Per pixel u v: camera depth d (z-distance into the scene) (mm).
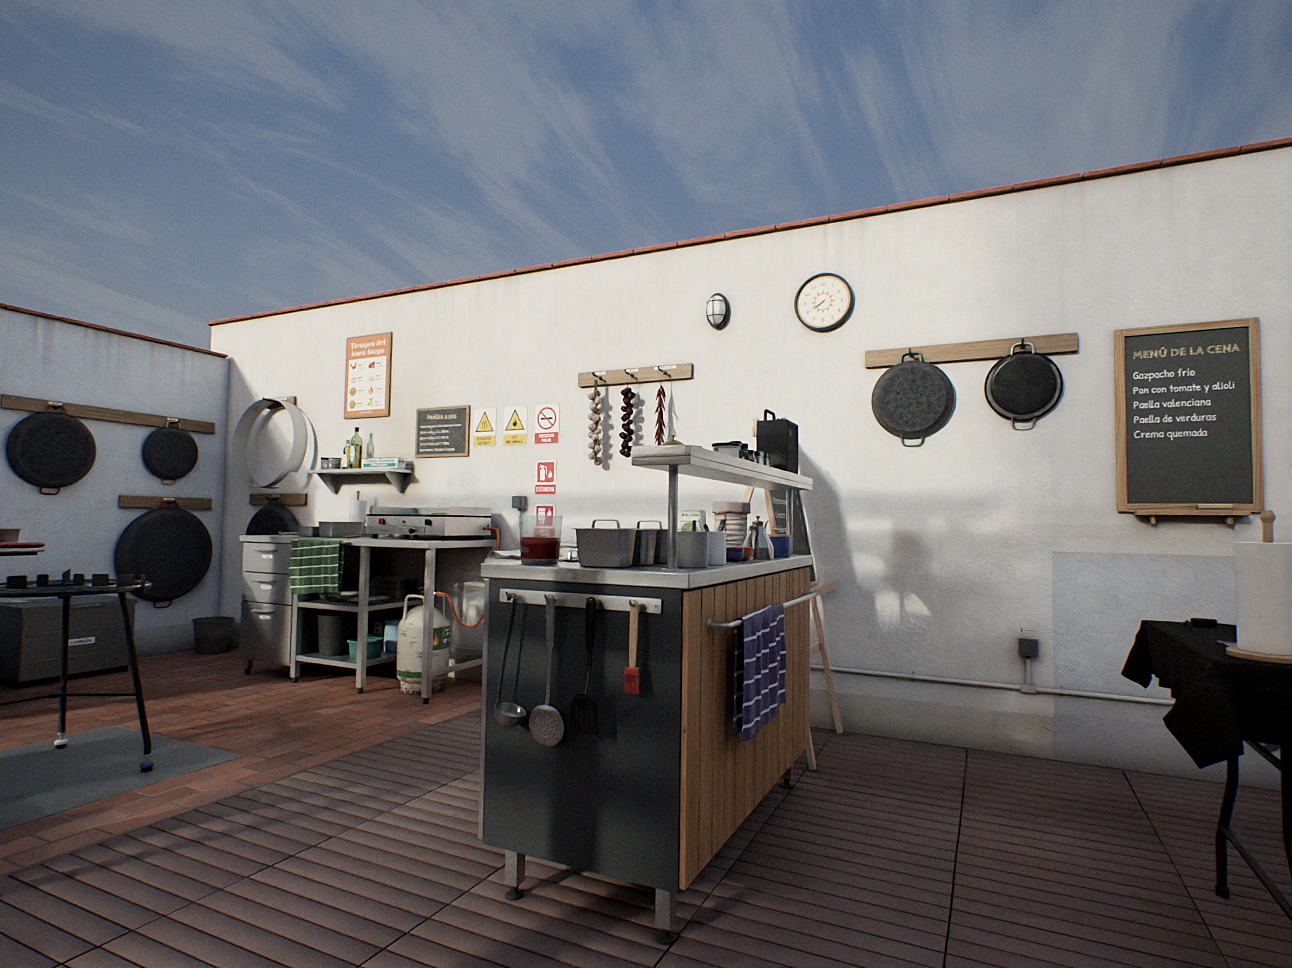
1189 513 2952
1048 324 3283
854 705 3566
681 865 1687
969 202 3455
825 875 2093
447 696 4153
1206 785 2883
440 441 4795
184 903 1888
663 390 4032
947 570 3415
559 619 1860
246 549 4666
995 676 3304
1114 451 3147
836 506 3656
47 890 1942
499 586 1948
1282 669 1430
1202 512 2934
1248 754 2893
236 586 5645
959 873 2121
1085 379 3209
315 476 5321
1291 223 2921
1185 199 3081
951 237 3482
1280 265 2930
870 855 2224
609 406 4264
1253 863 1753
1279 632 1478
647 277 4196
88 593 2700
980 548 3358
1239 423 2952
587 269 4378
